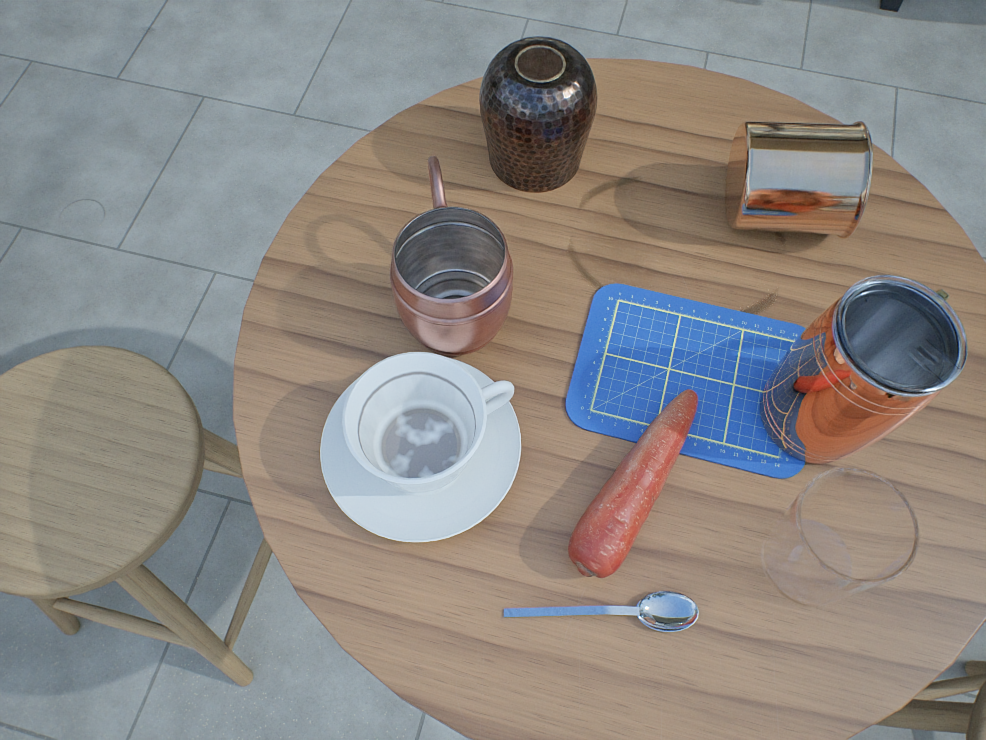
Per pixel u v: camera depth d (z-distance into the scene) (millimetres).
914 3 1879
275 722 1209
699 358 648
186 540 1329
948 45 1820
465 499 589
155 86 1767
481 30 1841
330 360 651
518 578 575
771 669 548
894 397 497
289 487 604
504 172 713
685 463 612
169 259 1570
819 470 610
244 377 644
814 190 635
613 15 1862
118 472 905
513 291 679
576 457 614
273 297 676
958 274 686
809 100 1749
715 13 1865
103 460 911
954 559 581
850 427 536
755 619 562
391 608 566
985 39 1828
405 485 544
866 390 501
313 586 572
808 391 541
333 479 590
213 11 1868
